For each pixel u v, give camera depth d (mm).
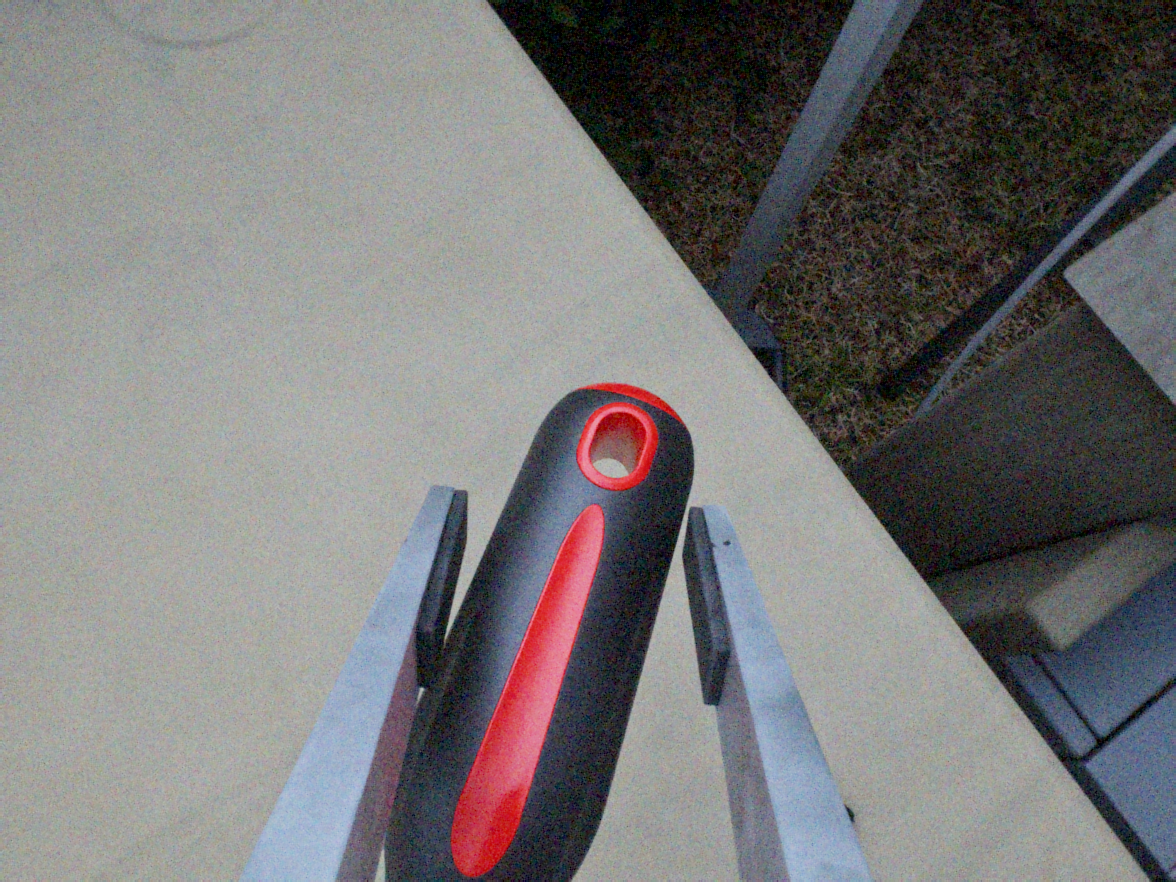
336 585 240
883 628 249
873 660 246
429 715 115
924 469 379
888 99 1223
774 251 725
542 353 266
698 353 270
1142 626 334
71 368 252
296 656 234
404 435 254
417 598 104
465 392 260
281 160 278
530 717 109
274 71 288
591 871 224
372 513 247
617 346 269
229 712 228
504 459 255
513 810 105
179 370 255
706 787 233
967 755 241
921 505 397
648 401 127
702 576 116
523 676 111
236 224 270
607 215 282
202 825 220
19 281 259
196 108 281
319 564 241
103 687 227
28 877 213
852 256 1142
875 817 234
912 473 389
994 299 821
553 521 118
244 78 286
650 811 230
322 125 283
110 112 278
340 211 274
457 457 254
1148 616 335
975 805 237
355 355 261
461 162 283
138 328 257
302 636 235
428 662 104
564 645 112
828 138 564
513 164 285
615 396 127
